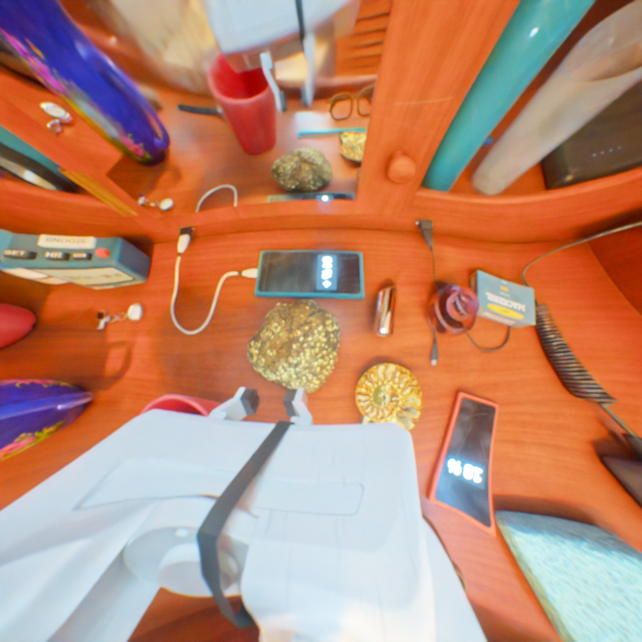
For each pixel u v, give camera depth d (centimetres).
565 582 20.0
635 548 21.6
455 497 22.0
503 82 18.4
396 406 24.7
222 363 27.9
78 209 26.6
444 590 6.5
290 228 33.3
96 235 31.1
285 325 25.1
